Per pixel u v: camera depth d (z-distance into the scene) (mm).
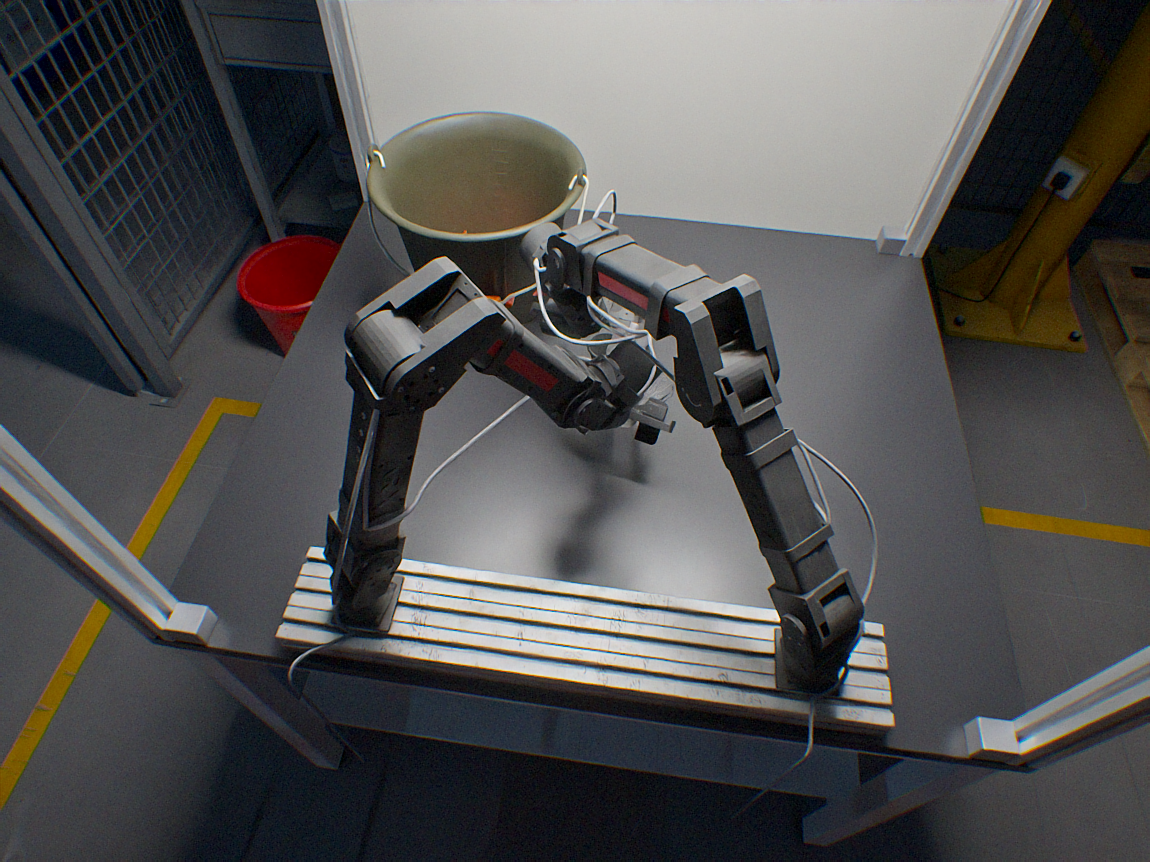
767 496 692
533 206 1218
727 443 706
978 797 1471
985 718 790
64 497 659
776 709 790
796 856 1405
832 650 756
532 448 1046
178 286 2358
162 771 1479
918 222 1255
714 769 1283
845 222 1322
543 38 1135
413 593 866
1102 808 1458
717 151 1247
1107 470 1969
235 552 939
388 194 1065
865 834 1429
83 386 2097
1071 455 1998
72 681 1585
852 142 1198
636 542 957
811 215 1321
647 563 939
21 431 1996
